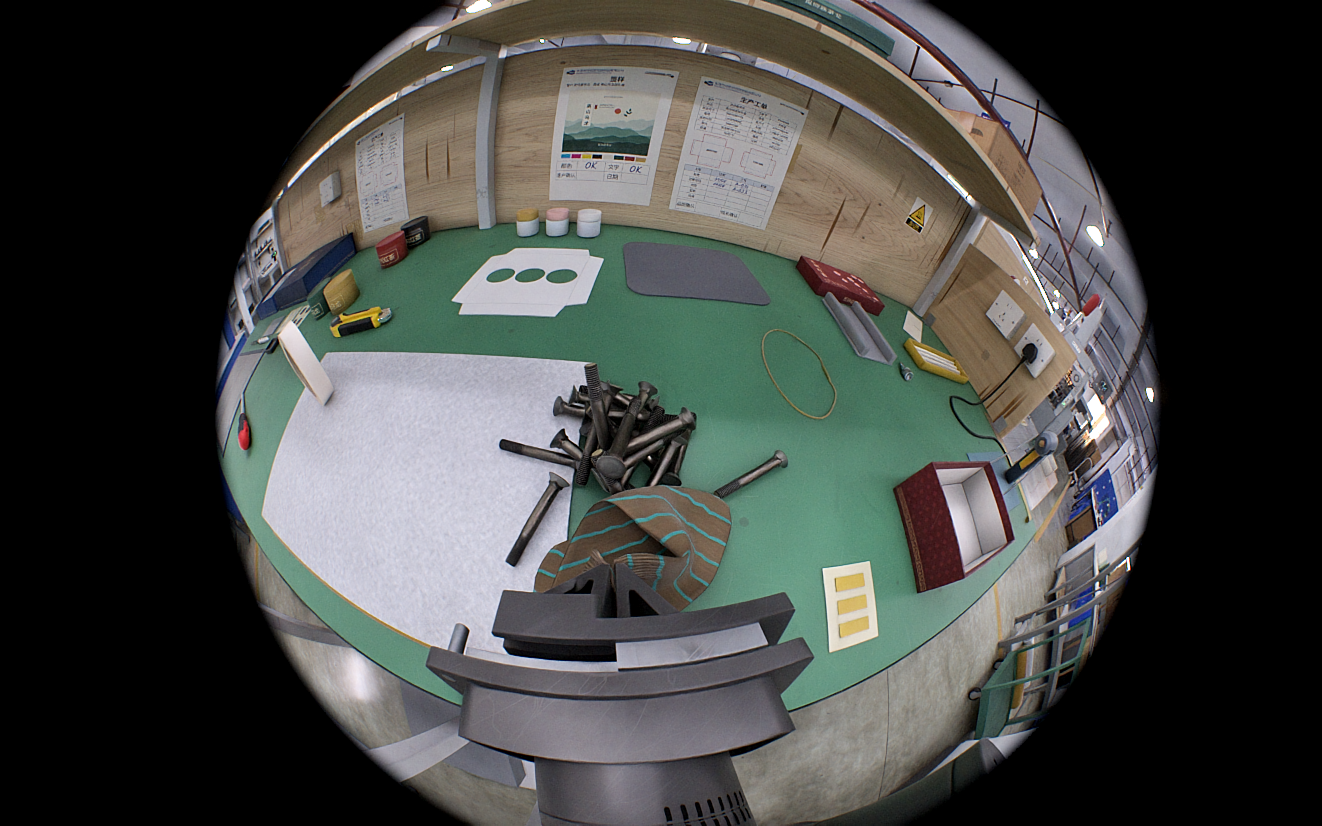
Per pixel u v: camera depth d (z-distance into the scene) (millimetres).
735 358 329
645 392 228
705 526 196
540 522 171
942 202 418
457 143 288
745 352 340
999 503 219
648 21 144
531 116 301
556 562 161
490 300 306
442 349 246
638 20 139
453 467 178
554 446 190
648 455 191
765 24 118
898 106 206
